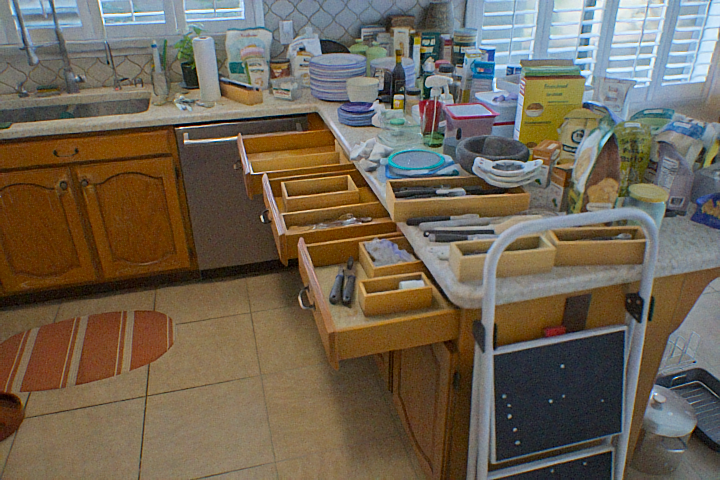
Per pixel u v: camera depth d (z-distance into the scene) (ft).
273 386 7.615
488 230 4.880
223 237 9.366
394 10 10.373
